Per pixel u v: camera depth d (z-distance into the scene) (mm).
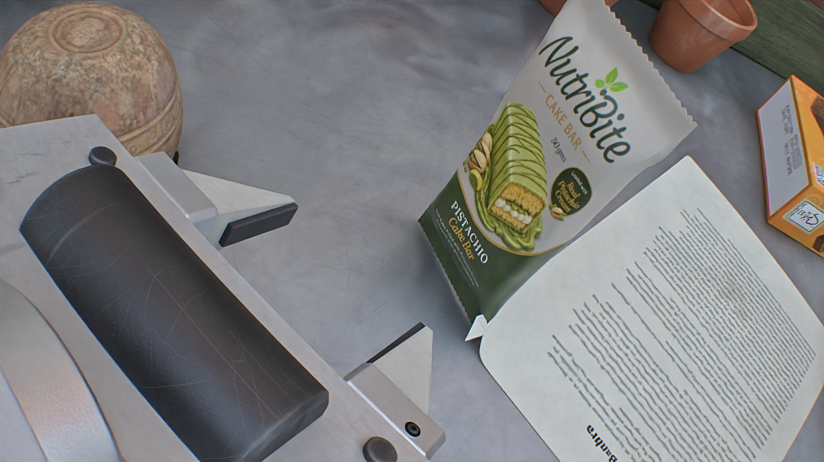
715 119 565
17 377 69
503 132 296
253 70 411
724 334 433
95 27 274
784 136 535
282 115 400
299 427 99
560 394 365
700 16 516
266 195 170
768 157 551
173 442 87
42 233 96
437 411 337
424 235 390
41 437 68
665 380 395
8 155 108
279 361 96
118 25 281
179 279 97
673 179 496
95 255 94
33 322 76
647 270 437
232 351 93
